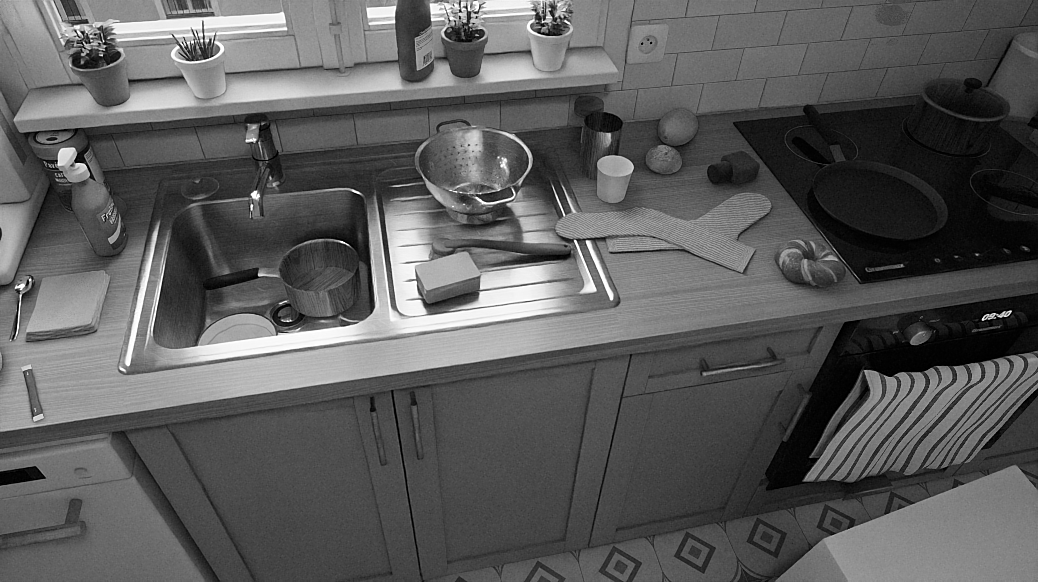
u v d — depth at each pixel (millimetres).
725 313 1155
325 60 1303
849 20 1500
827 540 1232
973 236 1303
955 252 1269
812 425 1451
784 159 1463
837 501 1920
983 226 1324
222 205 1329
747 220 1319
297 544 1415
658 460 1484
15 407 989
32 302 1130
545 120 1517
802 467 1581
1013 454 1852
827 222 1320
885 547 1231
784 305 1172
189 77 1205
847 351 1279
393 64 1347
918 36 1567
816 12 1470
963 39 1598
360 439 1210
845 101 1660
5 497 1074
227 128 1377
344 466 1257
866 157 1476
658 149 1423
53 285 1136
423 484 1340
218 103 1232
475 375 1091
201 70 1193
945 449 1508
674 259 1244
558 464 1409
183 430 1084
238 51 1271
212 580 1443
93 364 1046
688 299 1175
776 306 1169
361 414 1149
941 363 1382
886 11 1503
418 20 1227
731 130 1547
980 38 1606
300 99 1256
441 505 1411
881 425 1369
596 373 1206
